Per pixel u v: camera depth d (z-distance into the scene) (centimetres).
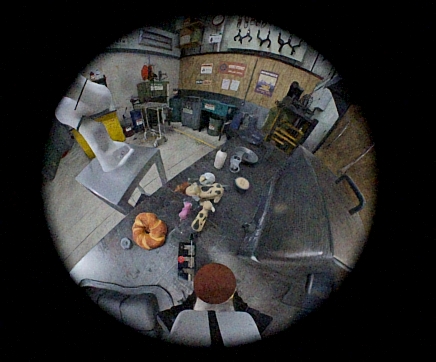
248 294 14.7
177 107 262.8
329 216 5.7
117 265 13.6
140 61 107.9
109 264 12.8
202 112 223.1
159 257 18.8
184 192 30.9
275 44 60.3
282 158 68.5
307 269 5.8
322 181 10.2
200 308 11.7
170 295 12.7
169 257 19.5
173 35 91.7
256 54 94.9
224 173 42.9
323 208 6.9
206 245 23.5
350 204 8.6
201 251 22.2
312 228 7.1
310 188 11.0
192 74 199.9
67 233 42.5
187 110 234.9
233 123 71.4
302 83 90.2
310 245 6.0
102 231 69.9
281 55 72.7
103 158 29.3
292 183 17.7
